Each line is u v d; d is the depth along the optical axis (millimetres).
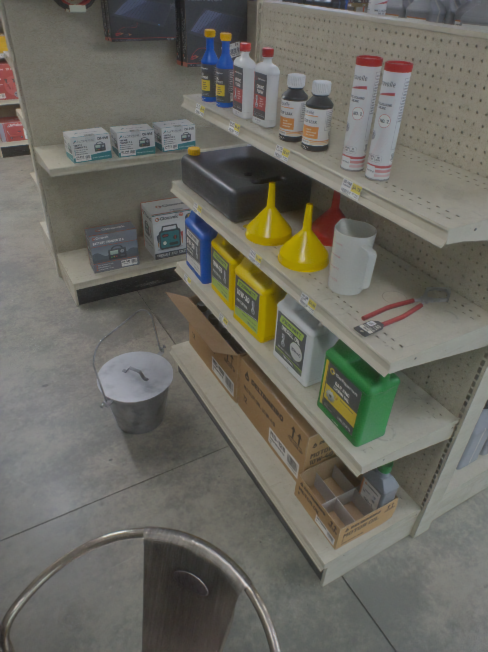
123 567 1666
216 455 2057
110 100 2749
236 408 2051
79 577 1634
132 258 2944
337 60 1480
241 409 2047
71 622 1523
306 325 1423
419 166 1209
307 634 1519
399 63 1012
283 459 1810
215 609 928
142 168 3049
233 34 2739
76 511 1828
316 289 1312
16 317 2789
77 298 2863
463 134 1183
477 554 1747
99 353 2560
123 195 3081
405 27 1243
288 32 1640
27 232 3644
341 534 1522
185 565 942
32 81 2517
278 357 1610
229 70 1561
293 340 1497
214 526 1798
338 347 1311
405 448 1361
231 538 1763
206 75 1635
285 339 1538
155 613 1002
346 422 1339
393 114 1029
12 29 2363
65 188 2883
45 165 2493
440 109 1219
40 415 2202
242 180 1625
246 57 1437
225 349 1910
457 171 1188
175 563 949
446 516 1864
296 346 1491
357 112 1086
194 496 1896
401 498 1730
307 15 1540
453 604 1606
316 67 1568
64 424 2165
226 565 902
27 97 2544
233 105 1541
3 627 871
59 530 1765
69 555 936
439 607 1597
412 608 1591
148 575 972
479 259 1238
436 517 1846
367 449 1335
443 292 1322
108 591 1601
